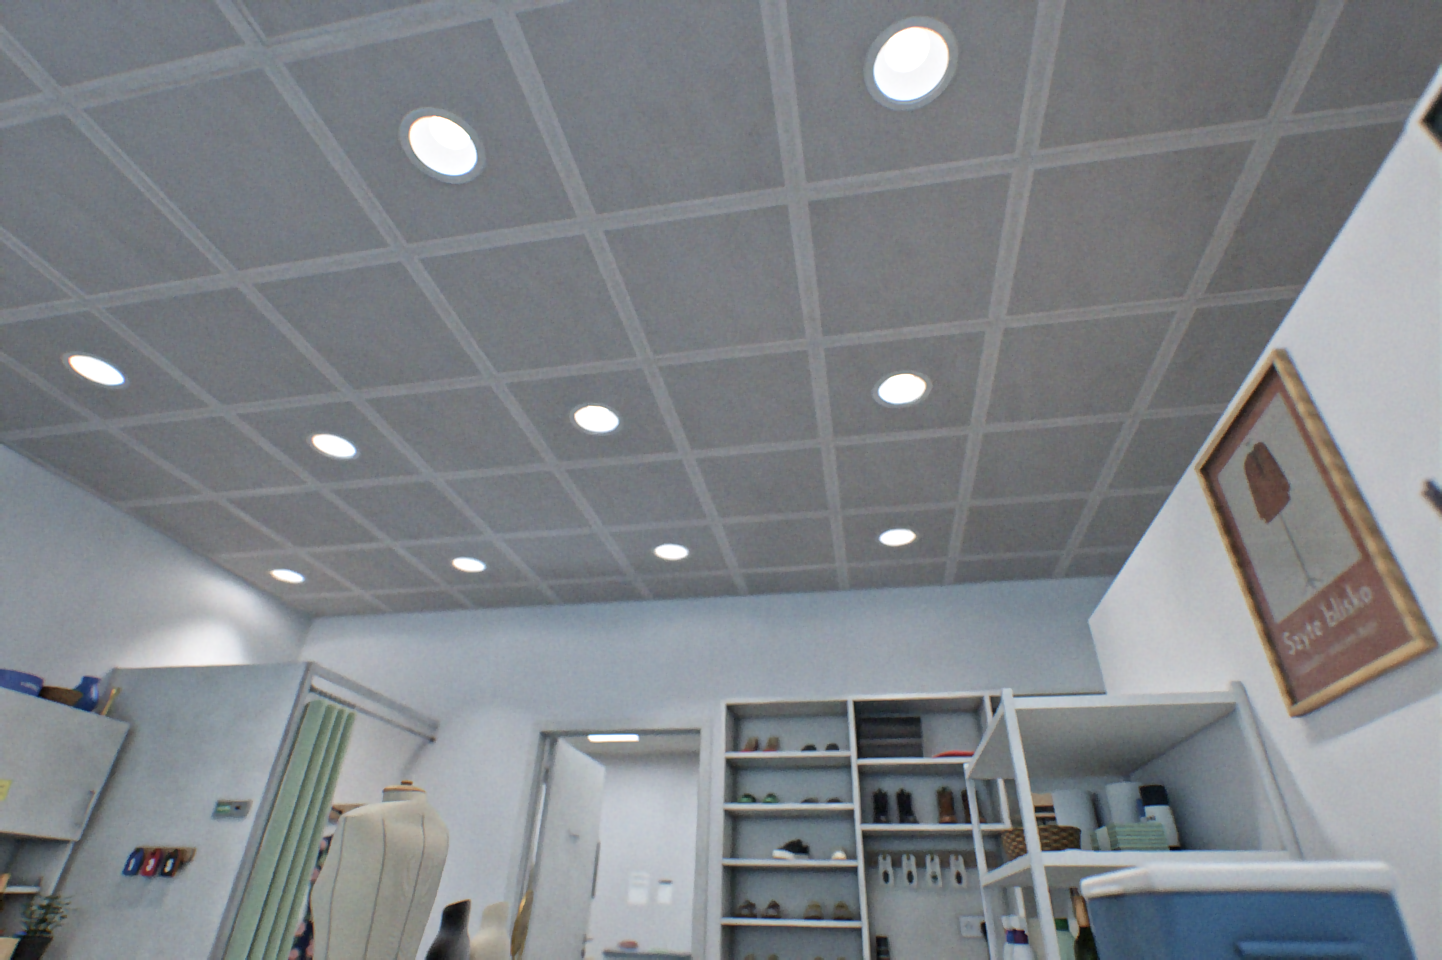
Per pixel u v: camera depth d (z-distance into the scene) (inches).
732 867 137.56
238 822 116.18
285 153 73.54
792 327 93.60
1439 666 38.29
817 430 112.93
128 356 101.36
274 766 120.31
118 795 122.85
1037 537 141.75
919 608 160.57
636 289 88.63
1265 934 34.58
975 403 106.17
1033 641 151.97
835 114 68.81
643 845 312.29
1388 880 34.71
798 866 130.99
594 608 175.95
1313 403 47.09
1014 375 100.60
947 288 87.23
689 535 144.44
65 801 115.99
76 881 115.81
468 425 113.96
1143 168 72.71
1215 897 35.72
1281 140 69.59
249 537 150.21
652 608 173.01
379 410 111.12
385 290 89.65
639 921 296.68
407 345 98.26
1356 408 43.26
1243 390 55.62
